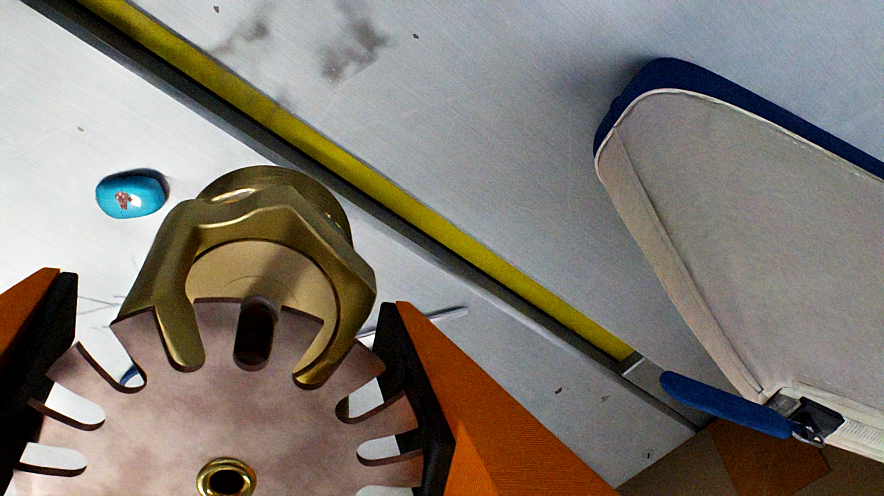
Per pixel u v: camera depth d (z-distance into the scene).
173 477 0.068
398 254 0.341
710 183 0.215
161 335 0.063
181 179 0.308
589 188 0.328
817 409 0.163
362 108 0.296
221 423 0.066
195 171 0.306
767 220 0.210
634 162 0.238
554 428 0.423
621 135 0.256
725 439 0.419
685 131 0.236
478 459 0.065
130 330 0.062
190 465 0.068
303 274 0.096
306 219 0.094
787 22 0.290
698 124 0.241
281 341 0.064
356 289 0.098
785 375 0.165
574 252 0.349
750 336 0.171
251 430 0.067
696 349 0.395
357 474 0.071
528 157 0.316
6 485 0.064
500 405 0.075
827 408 0.166
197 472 0.068
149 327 0.062
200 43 0.275
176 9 0.267
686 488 0.423
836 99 0.312
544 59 0.290
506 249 0.344
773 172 0.235
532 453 0.067
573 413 0.417
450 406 0.074
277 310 0.098
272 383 0.065
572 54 0.290
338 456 0.070
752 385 0.166
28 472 0.066
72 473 0.067
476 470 0.065
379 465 0.071
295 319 0.064
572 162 0.319
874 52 0.301
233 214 0.093
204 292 0.095
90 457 0.066
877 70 0.305
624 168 0.243
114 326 0.062
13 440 0.065
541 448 0.068
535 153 0.315
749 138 0.249
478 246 0.357
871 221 0.247
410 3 0.273
